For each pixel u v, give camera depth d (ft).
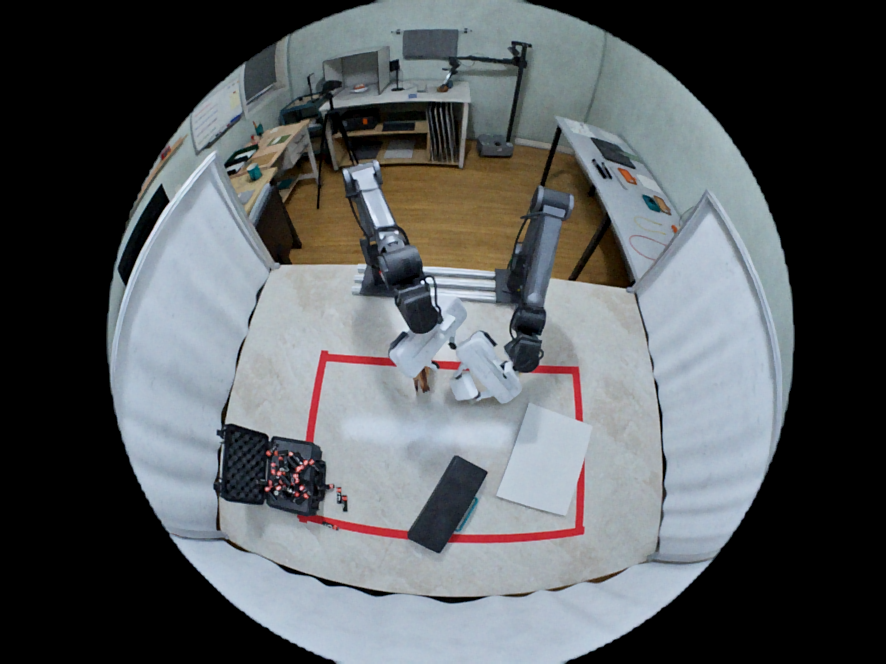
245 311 2.891
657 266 2.832
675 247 2.537
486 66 6.466
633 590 1.382
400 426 2.579
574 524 2.213
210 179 1.773
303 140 5.910
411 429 2.573
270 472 1.988
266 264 3.205
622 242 3.900
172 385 1.678
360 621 1.266
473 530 2.197
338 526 2.130
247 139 5.509
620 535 2.125
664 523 2.084
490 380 2.394
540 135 8.892
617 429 2.625
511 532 2.192
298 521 2.100
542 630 1.128
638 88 4.198
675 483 2.161
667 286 2.733
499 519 2.246
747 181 1.865
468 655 0.878
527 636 1.047
